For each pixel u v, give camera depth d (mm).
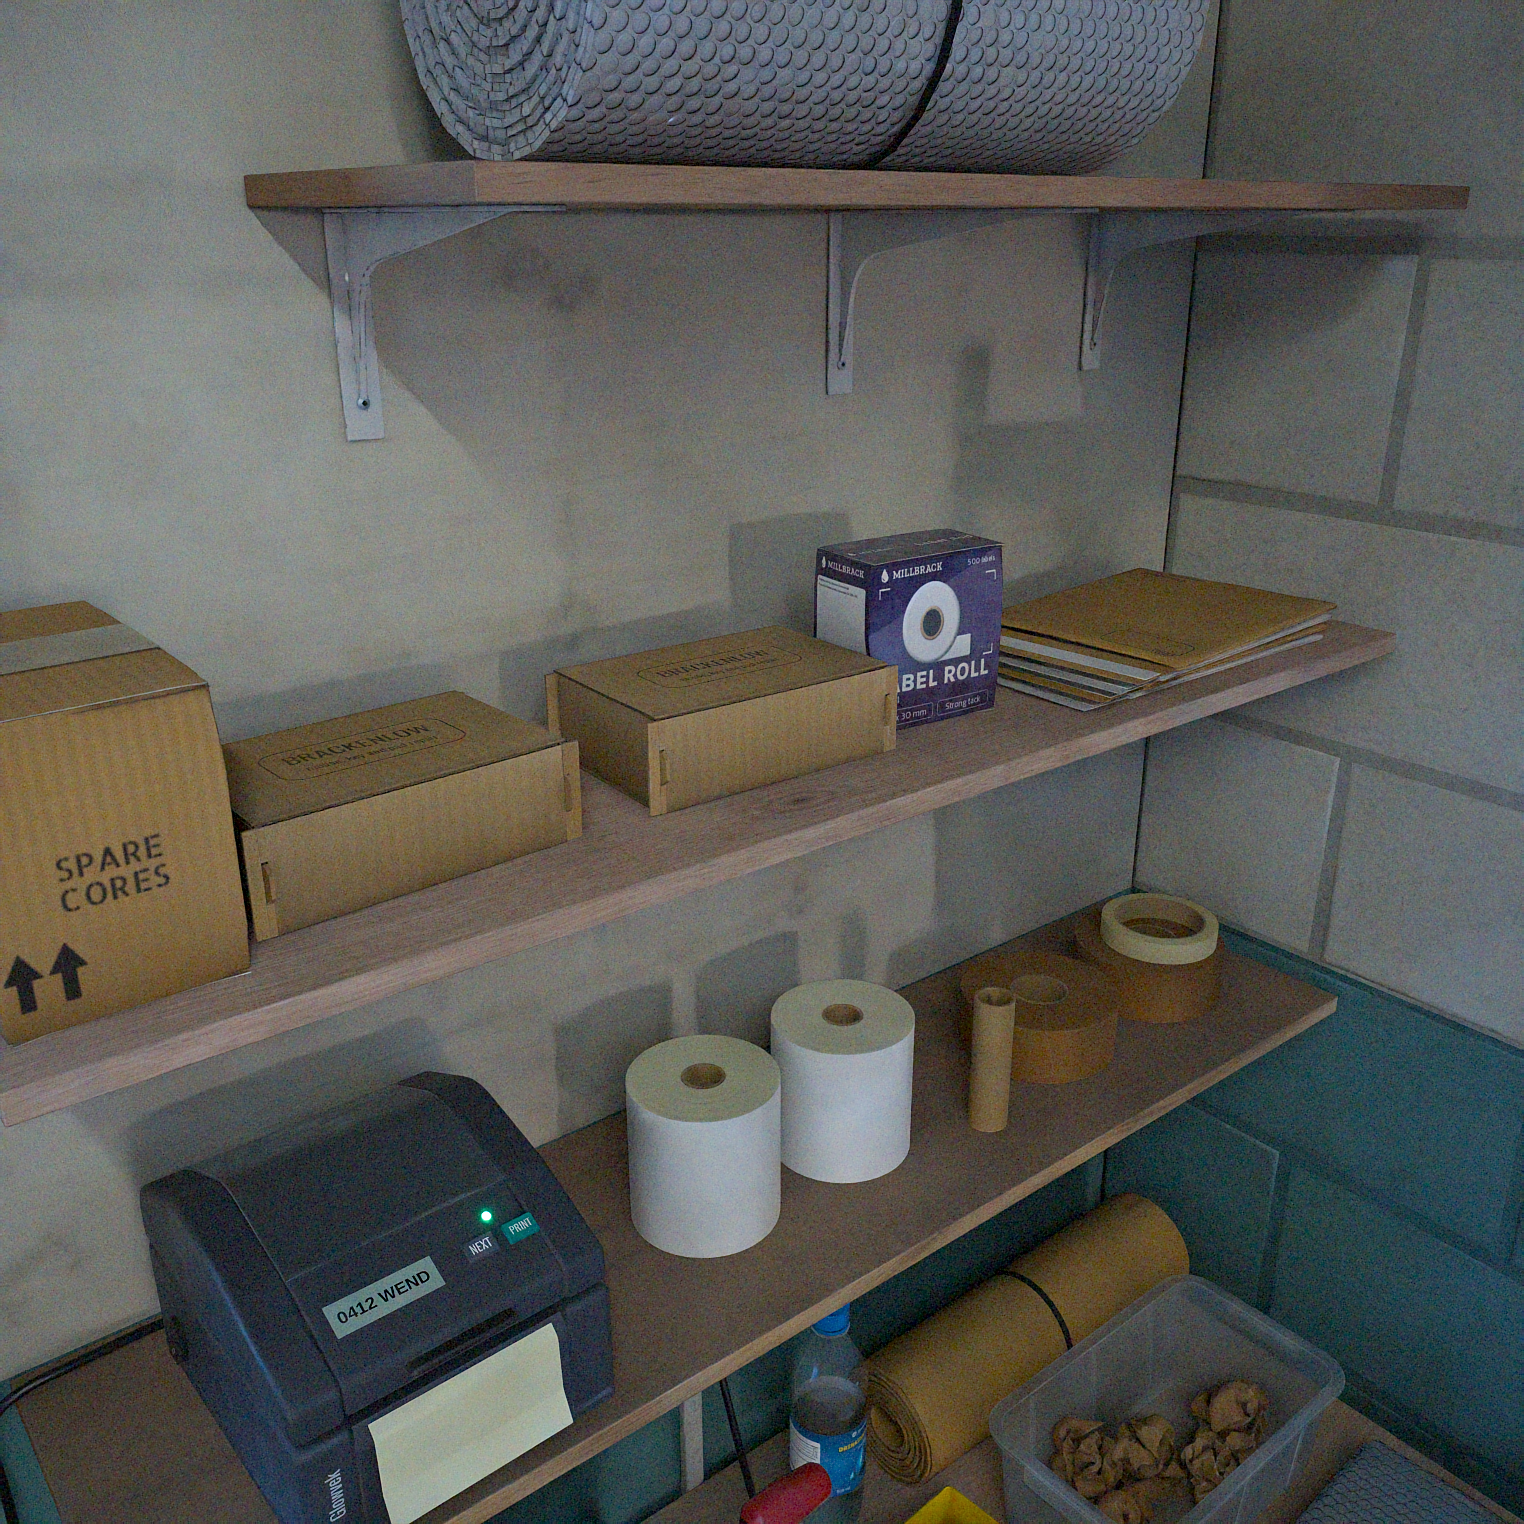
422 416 807
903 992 1216
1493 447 1044
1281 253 1139
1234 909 1319
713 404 931
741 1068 922
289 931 635
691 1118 871
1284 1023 1169
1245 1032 1156
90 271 681
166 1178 783
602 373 872
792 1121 974
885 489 1049
